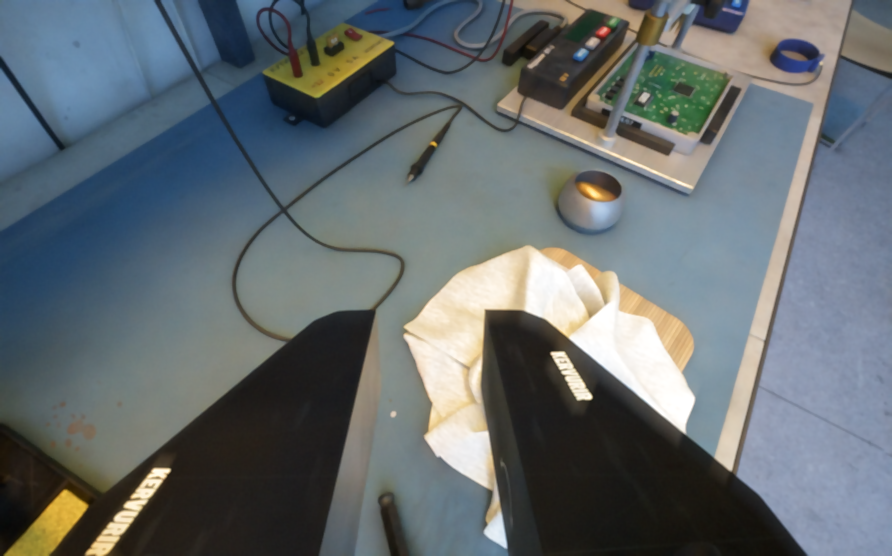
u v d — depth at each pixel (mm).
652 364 364
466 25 684
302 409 79
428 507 306
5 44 437
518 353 96
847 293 1472
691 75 566
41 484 304
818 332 1385
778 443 1188
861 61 1475
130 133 521
